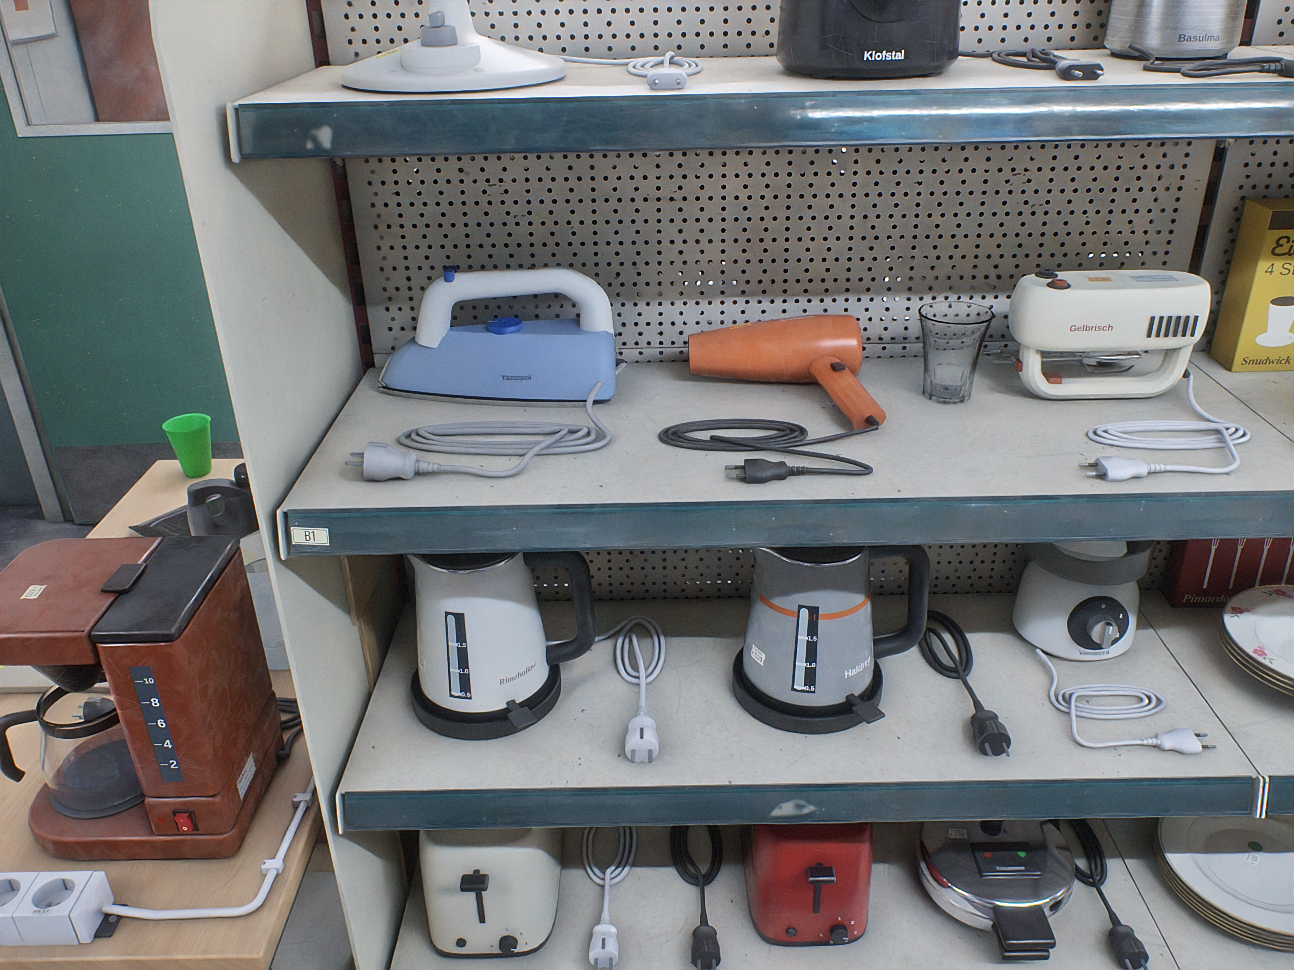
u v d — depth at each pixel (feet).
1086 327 3.608
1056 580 4.272
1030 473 3.349
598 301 3.845
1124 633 4.235
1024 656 4.381
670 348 4.274
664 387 4.045
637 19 3.712
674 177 3.963
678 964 4.429
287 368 3.426
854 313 4.209
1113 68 3.243
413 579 4.776
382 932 4.443
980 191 3.991
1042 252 4.099
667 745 3.943
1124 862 4.877
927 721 4.034
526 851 4.246
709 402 3.907
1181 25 3.293
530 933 4.409
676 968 4.412
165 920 3.600
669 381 4.098
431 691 4.010
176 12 2.670
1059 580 4.264
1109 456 3.345
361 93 3.065
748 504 3.224
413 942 4.552
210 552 3.784
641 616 4.655
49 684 4.703
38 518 12.042
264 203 3.251
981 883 4.439
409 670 4.379
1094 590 4.206
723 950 4.486
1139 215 4.034
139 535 5.955
